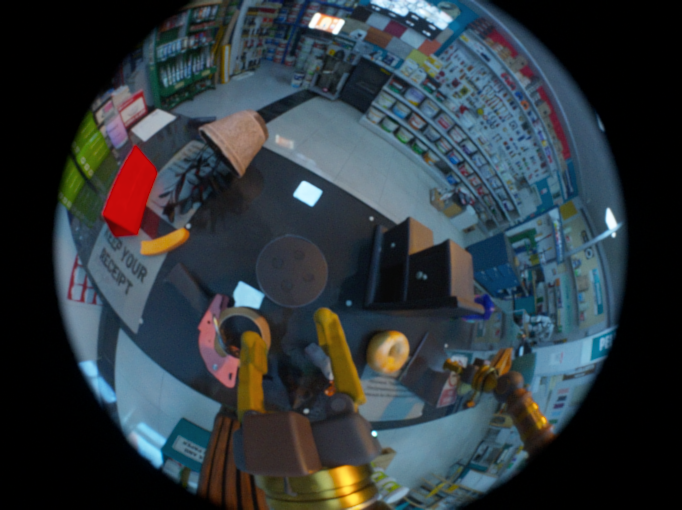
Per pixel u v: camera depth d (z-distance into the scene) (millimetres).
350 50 1545
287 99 2072
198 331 228
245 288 297
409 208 2233
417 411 337
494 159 2043
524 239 1779
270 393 241
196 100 1369
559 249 1266
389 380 346
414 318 437
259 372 117
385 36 1448
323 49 2363
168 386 551
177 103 1203
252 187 366
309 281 198
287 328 306
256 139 273
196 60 868
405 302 266
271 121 1771
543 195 3024
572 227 2029
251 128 251
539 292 2983
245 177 365
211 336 189
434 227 2368
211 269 277
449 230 2564
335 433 52
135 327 149
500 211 3096
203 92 1458
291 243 204
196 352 210
